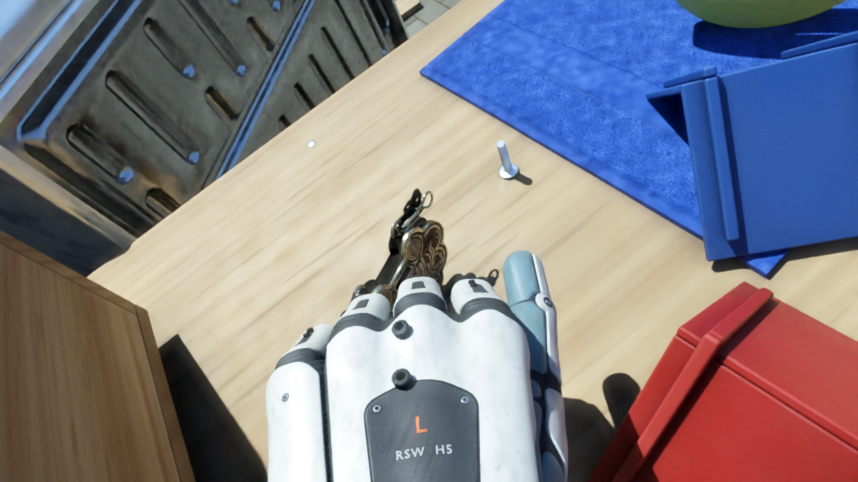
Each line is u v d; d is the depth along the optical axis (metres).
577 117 0.335
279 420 0.135
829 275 0.238
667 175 0.290
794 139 0.232
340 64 0.887
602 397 0.243
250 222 0.391
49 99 0.442
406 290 0.178
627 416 0.205
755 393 0.170
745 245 0.247
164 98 0.543
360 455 0.123
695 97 0.238
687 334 0.184
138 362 0.293
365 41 0.952
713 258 0.252
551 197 0.313
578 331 0.264
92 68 0.469
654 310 0.257
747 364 0.173
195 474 0.292
